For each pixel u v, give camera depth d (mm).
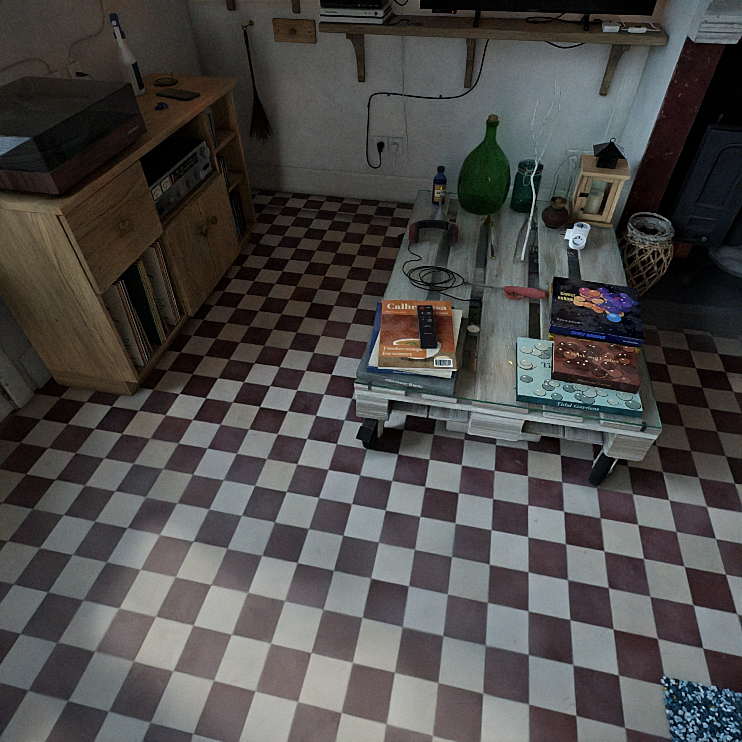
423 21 2096
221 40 2437
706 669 1171
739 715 1101
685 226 2093
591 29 1969
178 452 1611
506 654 1194
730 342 1966
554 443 1627
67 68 1751
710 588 1301
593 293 1596
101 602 1284
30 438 1655
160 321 1799
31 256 1407
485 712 1113
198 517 1449
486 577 1322
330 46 2358
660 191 2069
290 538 1402
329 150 2698
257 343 1978
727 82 2141
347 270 2334
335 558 1361
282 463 1579
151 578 1326
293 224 2637
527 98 2337
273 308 2135
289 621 1248
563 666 1176
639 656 1190
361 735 1085
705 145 1887
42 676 1169
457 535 1406
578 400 1312
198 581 1320
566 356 1387
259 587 1307
